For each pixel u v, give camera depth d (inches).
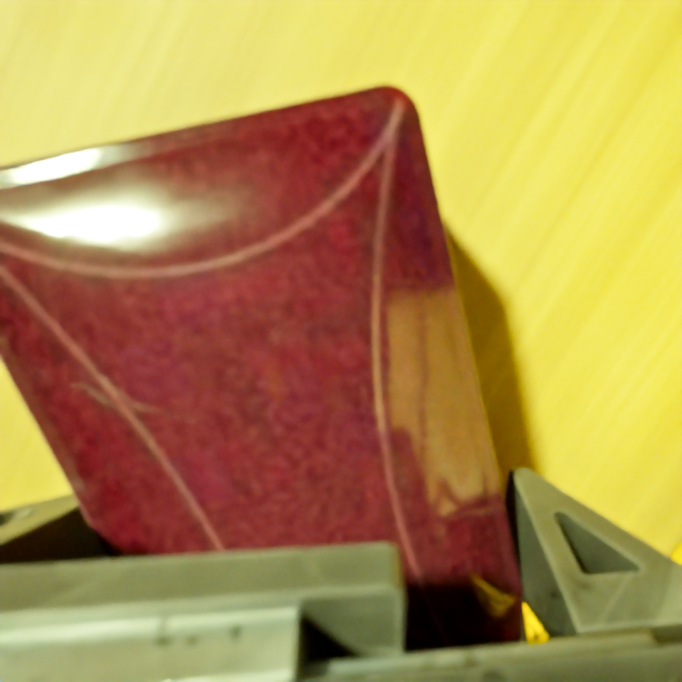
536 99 4.77
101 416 3.17
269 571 2.34
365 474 3.54
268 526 3.49
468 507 3.97
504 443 5.80
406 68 4.48
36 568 2.28
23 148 4.10
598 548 4.09
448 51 4.51
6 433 4.71
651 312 5.68
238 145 2.98
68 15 3.91
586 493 6.24
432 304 3.48
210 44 4.14
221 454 3.28
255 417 3.24
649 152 5.14
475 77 4.61
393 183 3.17
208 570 2.32
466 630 4.22
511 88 4.70
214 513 3.41
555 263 5.29
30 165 2.86
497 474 4.09
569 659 2.07
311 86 4.38
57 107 4.06
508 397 5.64
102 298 2.94
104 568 2.30
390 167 3.14
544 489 4.52
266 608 2.26
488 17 4.49
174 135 2.95
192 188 2.94
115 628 2.17
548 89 4.77
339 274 3.15
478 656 2.39
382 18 4.33
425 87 4.56
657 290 5.62
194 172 2.95
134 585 2.23
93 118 4.13
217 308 3.02
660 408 6.09
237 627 2.21
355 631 2.45
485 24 4.50
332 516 3.56
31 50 3.93
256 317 3.08
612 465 6.19
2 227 2.83
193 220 2.94
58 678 1.98
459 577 4.07
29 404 3.22
